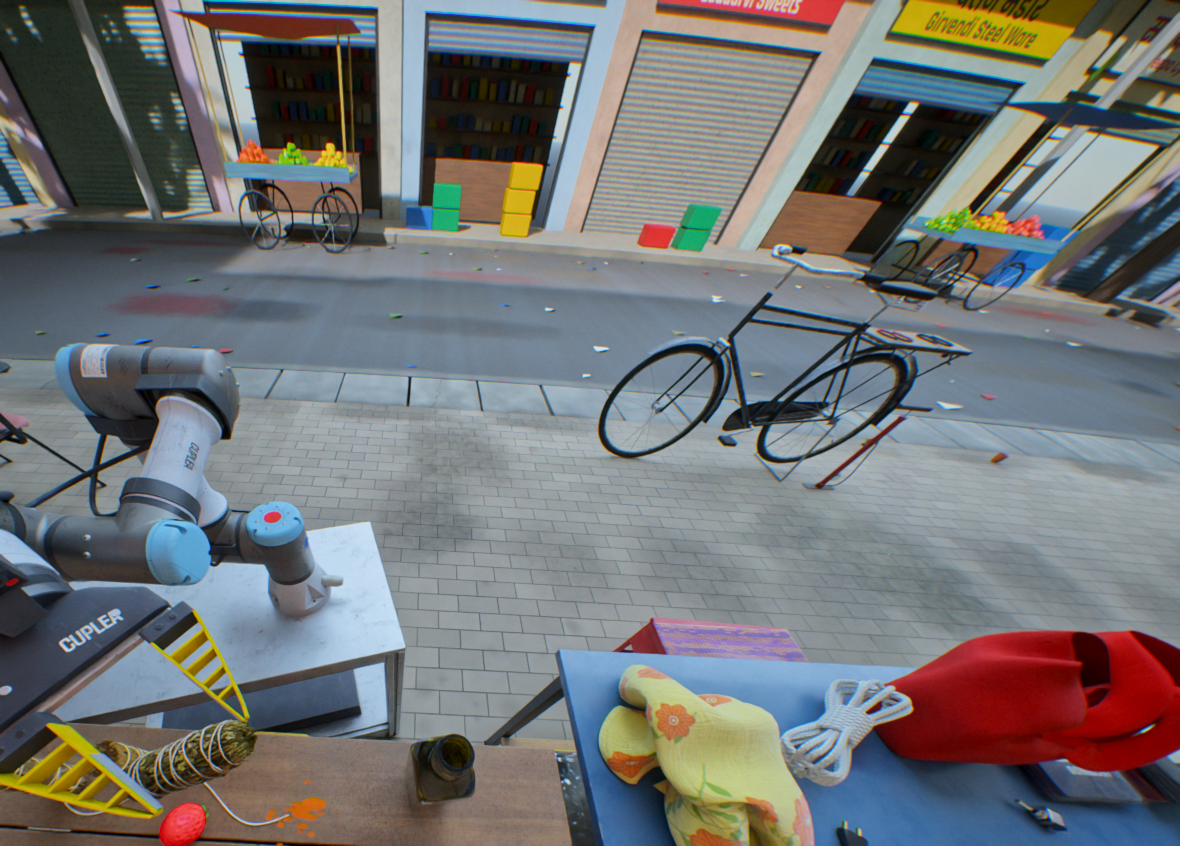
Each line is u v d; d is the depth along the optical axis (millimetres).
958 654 528
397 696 882
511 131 7332
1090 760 465
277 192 7020
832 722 530
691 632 1211
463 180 6814
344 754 491
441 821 449
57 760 204
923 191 7478
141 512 297
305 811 449
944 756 515
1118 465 2732
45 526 290
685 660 653
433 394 2824
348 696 1097
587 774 533
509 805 462
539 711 828
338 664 631
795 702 611
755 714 482
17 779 196
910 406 1818
